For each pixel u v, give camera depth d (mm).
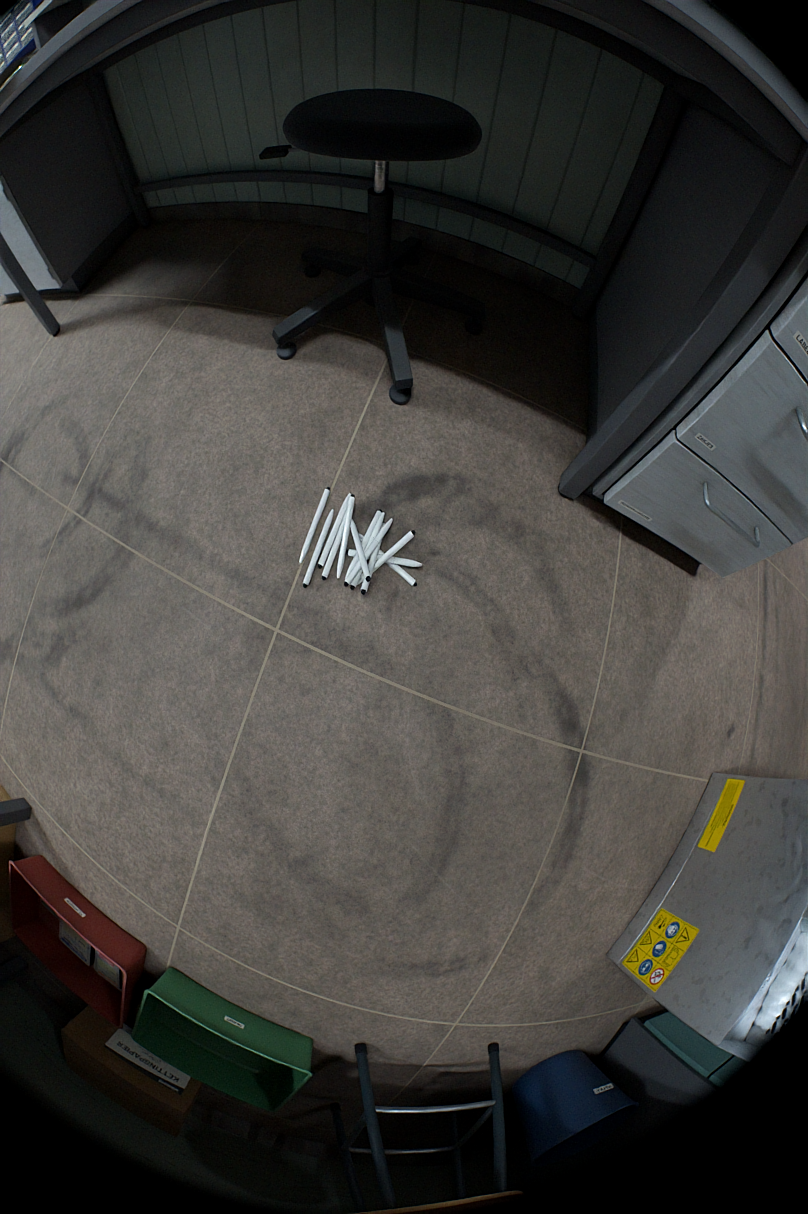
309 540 651
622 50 178
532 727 572
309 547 658
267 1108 216
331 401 741
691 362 306
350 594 636
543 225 690
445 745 567
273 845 517
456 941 460
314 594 635
